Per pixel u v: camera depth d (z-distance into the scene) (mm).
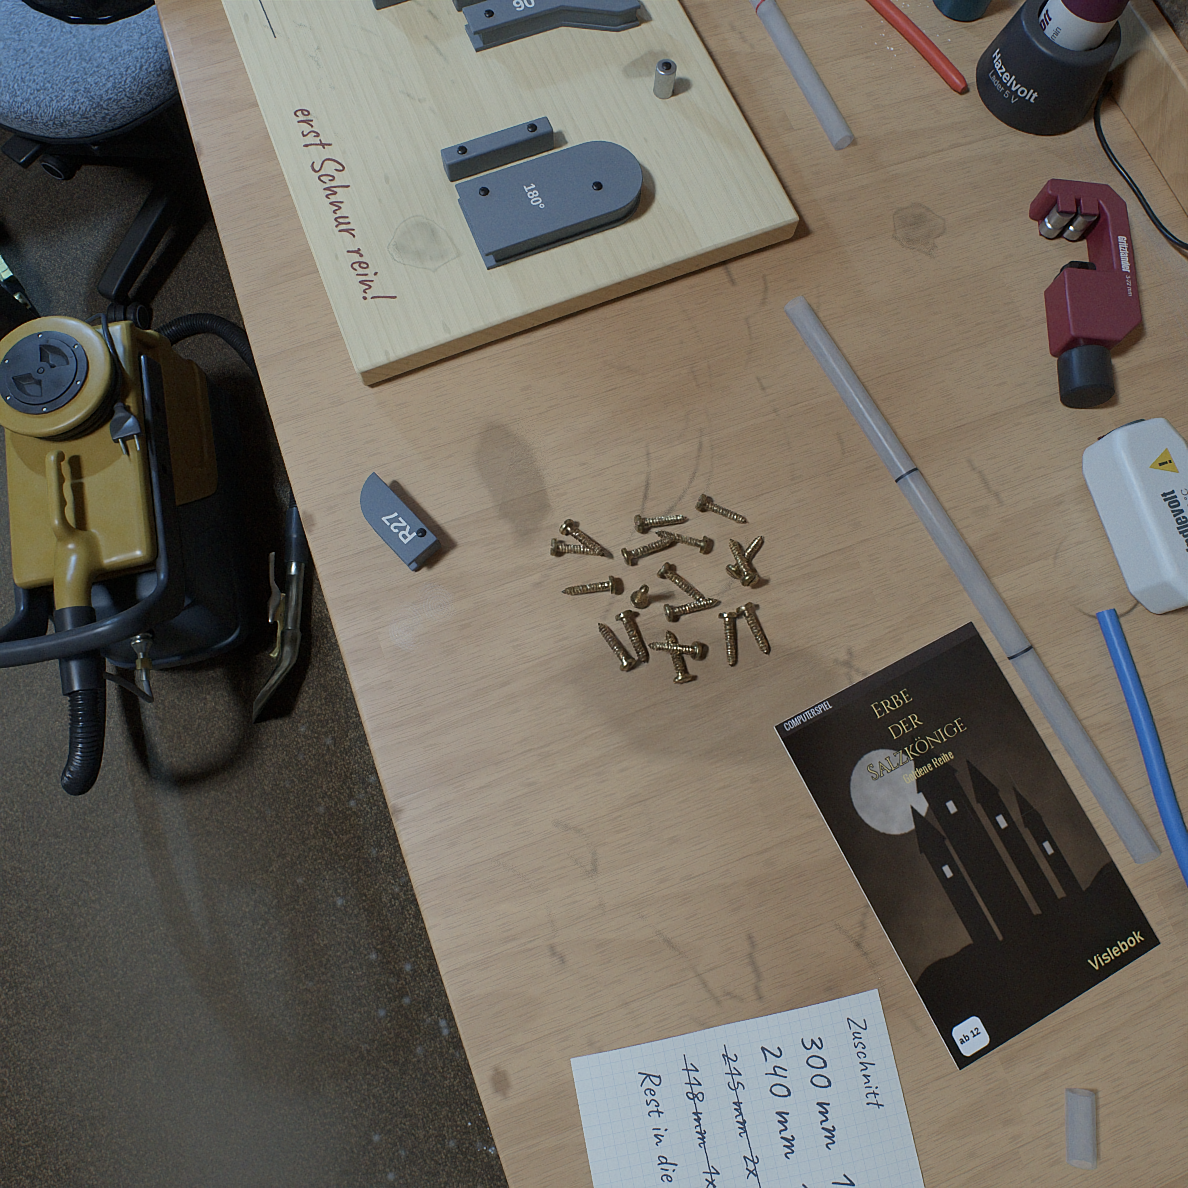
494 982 387
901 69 515
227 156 489
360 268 449
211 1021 1157
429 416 452
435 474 445
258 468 1350
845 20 523
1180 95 469
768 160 496
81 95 965
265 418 1371
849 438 455
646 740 415
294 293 468
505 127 472
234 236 476
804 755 412
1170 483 414
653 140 472
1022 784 411
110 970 1169
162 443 1048
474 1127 1134
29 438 995
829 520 444
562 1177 368
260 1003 1165
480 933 392
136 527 972
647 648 425
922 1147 374
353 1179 1115
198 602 1073
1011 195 495
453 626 426
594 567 435
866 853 402
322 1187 1111
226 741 1248
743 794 410
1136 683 417
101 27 986
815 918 397
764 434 454
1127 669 419
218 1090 1136
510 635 425
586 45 487
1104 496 435
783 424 456
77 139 995
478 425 452
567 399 456
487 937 392
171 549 1008
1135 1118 378
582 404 456
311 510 438
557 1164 370
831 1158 371
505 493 443
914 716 418
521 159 467
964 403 461
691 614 430
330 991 1171
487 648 424
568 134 472
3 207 1456
